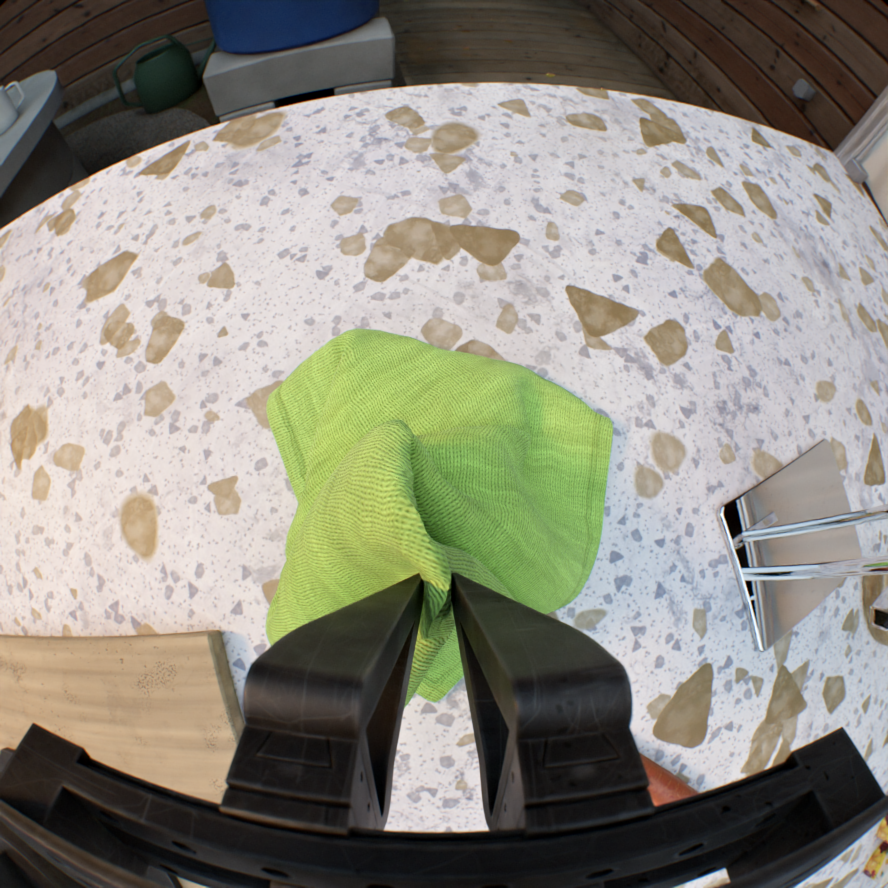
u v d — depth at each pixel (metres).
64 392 0.257
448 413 0.235
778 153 0.373
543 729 0.062
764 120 1.133
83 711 0.193
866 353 0.310
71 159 0.942
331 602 0.188
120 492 0.245
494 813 0.075
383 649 0.080
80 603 0.226
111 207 0.297
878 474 0.281
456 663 0.227
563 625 0.089
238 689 0.225
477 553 0.184
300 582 0.186
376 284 0.286
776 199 0.345
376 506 0.141
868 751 0.219
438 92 0.340
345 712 0.062
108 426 0.254
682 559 0.256
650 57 1.554
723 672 0.240
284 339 0.274
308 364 0.251
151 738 0.195
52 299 0.274
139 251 0.286
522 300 0.289
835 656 0.243
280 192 0.302
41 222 0.294
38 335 0.266
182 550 0.241
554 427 0.260
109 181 0.305
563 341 0.284
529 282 0.292
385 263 0.290
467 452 0.210
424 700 0.231
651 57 1.548
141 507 0.244
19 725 0.180
